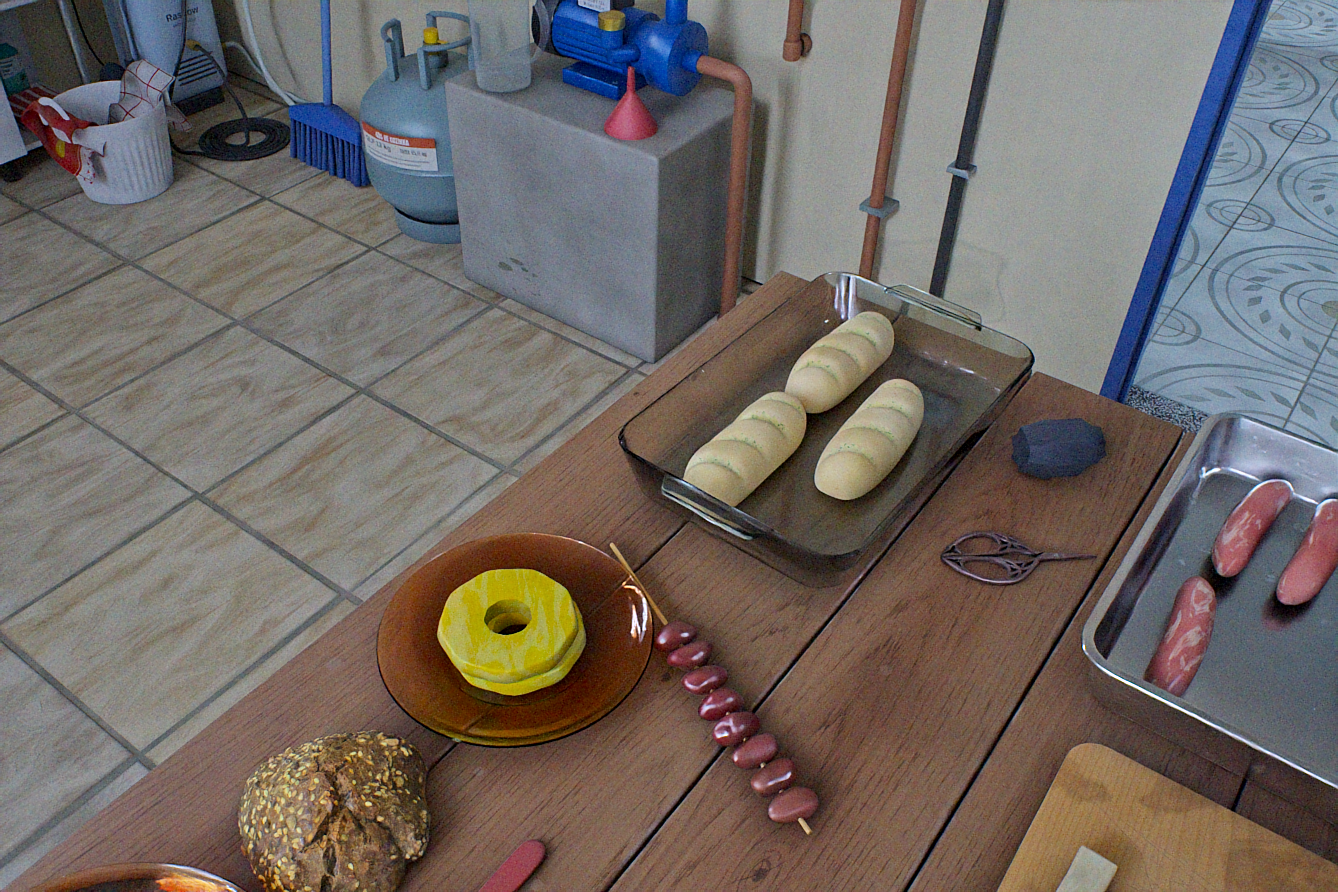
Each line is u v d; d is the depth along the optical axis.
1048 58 1.917
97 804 1.541
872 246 2.265
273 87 3.080
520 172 2.255
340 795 0.664
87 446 2.095
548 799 0.707
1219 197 2.918
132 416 2.163
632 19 2.114
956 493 0.928
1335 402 2.275
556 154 2.168
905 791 0.717
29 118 2.659
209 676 1.707
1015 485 0.937
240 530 1.940
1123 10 1.806
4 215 2.722
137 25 2.953
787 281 1.166
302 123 2.882
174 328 2.384
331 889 0.641
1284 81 3.495
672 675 0.782
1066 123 1.956
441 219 2.612
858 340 1.008
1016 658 0.800
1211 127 1.819
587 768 0.725
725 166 2.228
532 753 0.732
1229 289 2.586
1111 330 2.106
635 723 0.751
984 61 1.952
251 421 2.160
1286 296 2.569
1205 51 1.766
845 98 2.189
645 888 0.664
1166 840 0.676
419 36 2.818
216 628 1.777
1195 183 1.918
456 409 2.200
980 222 2.153
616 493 0.920
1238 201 2.904
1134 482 0.943
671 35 2.062
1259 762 0.707
